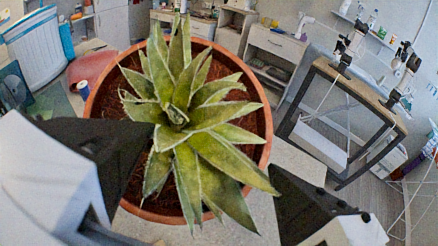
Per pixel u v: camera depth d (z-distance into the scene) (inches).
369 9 40.64
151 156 4.48
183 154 4.86
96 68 16.03
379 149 59.12
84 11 45.98
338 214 2.18
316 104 78.90
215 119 4.07
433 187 34.99
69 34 14.43
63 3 36.28
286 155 14.05
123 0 57.17
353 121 71.73
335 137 74.69
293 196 3.10
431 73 34.39
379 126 64.00
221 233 8.67
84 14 47.68
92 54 16.37
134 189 4.93
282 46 57.90
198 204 3.85
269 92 81.95
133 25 88.84
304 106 82.83
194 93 5.06
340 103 71.20
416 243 27.93
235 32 68.05
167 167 4.90
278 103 76.93
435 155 32.79
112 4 53.26
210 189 5.06
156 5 72.63
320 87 72.86
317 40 61.25
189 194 3.98
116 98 5.52
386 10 36.15
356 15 41.24
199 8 79.20
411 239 32.46
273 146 14.47
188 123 5.22
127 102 3.92
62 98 12.09
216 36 70.63
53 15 9.48
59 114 10.69
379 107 31.81
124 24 67.21
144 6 86.51
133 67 6.05
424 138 48.34
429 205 31.06
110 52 18.24
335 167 51.01
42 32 8.63
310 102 80.18
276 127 69.98
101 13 51.07
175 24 4.62
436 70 31.75
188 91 4.77
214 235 8.49
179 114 3.79
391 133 61.12
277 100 78.53
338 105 72.35
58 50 13.12
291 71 76.00
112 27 61.69
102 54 17.42
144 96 4.95
